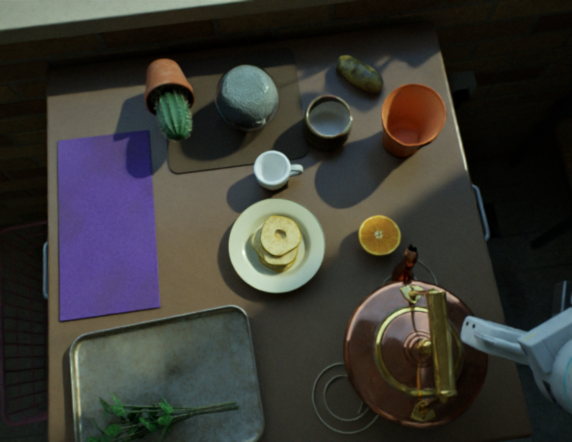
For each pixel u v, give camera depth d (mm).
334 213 990
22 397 1596
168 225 990
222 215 994
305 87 1063
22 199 1740
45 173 1579
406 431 885
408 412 759
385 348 768
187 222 991
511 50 1284
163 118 955
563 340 610
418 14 1109
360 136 1032
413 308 786
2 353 1547
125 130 1045
